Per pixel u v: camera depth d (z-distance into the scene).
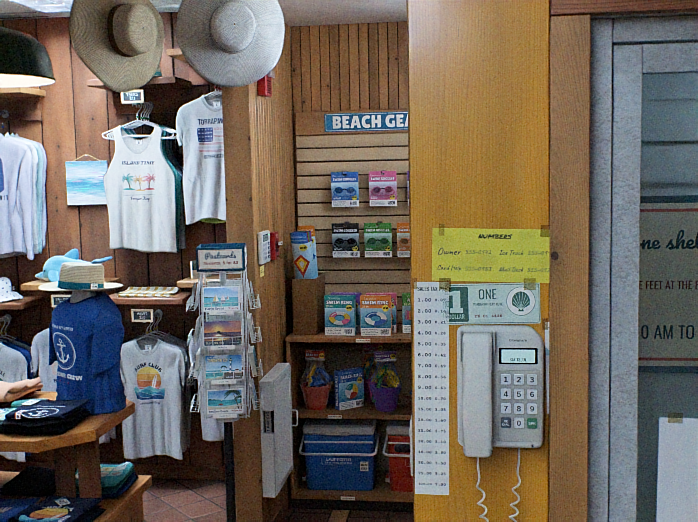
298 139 5.093
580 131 1.406
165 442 5.185
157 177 5.017
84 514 3.660
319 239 5.137
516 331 1.440
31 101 5.294
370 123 5.014
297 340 4.774
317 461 4.914
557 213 1.424
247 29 3.469
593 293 1.475
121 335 3.864
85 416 3.750
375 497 4.817
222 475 5.385
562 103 1.406
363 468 4.889
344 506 4.878
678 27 1.413
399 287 5.101
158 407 5.157
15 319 5.455
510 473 1.496
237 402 3.838
